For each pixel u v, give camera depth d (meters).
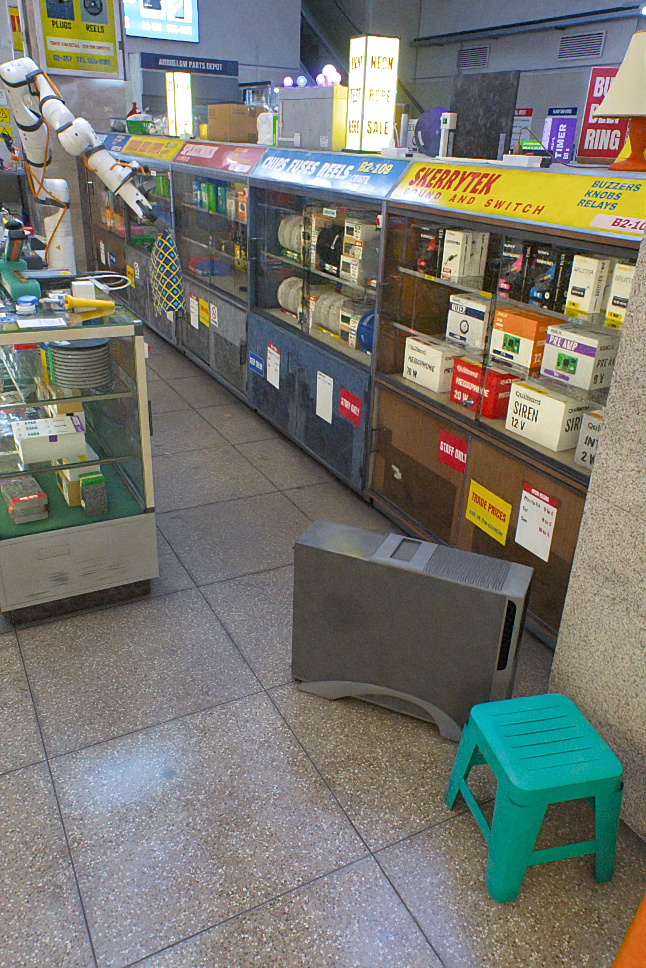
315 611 2.068
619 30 10.308
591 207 1.991
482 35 12.313
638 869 1.691
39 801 1.792
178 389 4.651
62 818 1.750
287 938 1.513
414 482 2.920
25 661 2.249
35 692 2.129
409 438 2.900
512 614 1.824
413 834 1.746
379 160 2.918
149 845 1.693
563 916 1.581
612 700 1.767
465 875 1.656
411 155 2.890
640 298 1.514
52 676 2.193
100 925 1.524
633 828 1.780
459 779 1.757
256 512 3.184
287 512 3.196
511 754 1.581
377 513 3.220
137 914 1.547
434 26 13.614
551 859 1.592
